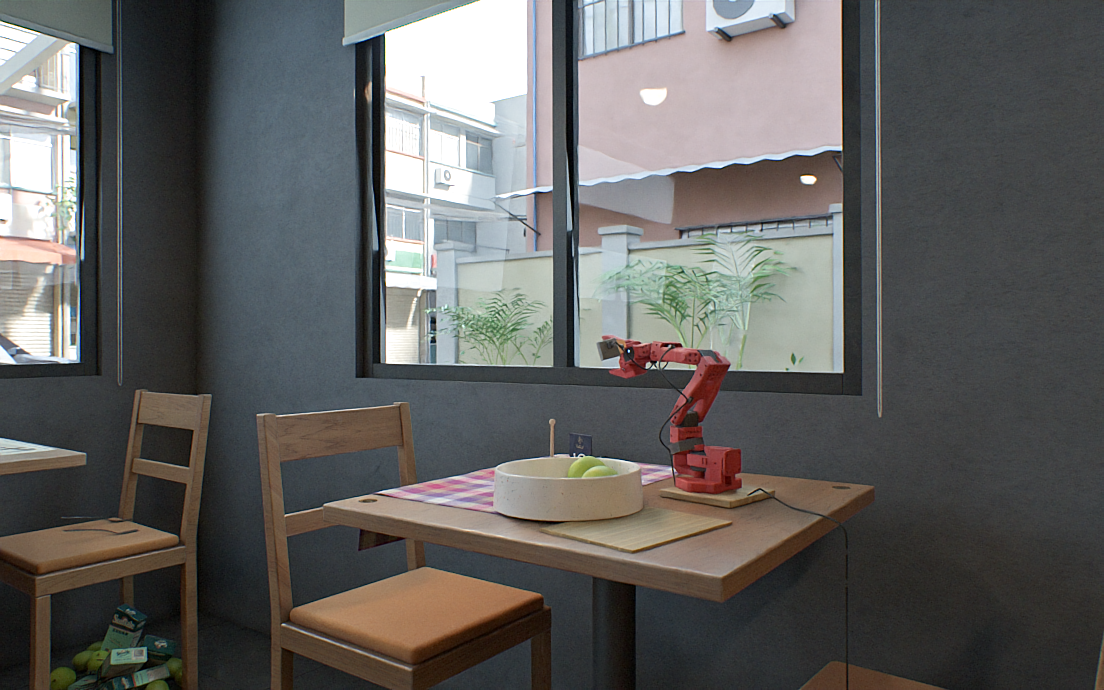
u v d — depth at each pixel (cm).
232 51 286.4
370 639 148.0
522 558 106.4
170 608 292.1
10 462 179.6
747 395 171.6
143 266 284.2
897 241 153.4
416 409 231.2
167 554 221.0
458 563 221.6
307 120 260.8
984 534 144.7
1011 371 142.1
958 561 147.3
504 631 159.9
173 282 293.3
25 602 253.7
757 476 156.0
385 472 239.0
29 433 254.5
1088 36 135.4
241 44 283.1
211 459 294.8
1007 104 142.4
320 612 160.5
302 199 262.4
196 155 300.6
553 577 202.3
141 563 215.3
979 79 145.0
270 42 272.8
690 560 96.5
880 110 155.2
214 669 245.4
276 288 270.9
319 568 257.6
